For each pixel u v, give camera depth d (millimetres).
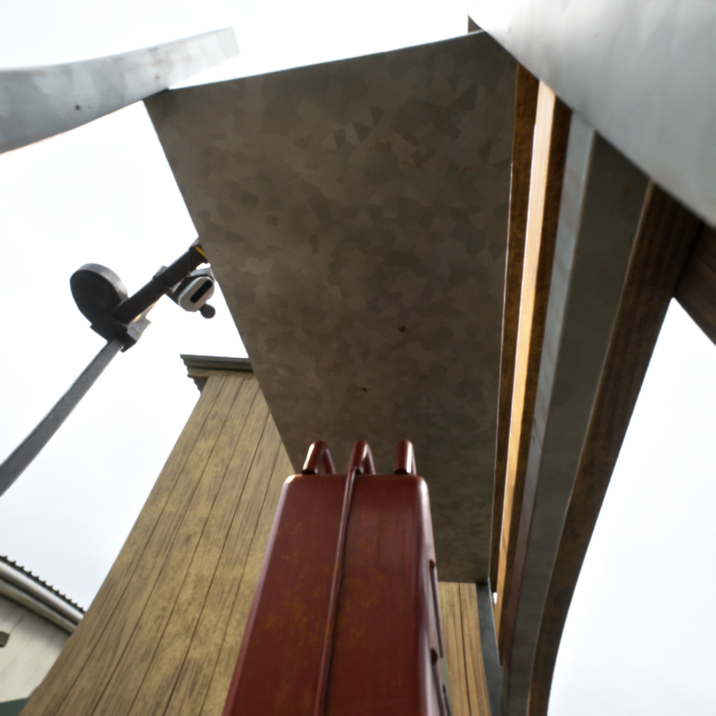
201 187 560
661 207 319
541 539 359
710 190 98
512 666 549
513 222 907
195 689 1964
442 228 558
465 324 647
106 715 1985
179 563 2410
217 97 491
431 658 394
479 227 551
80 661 2148
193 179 554
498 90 456
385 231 569
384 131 494
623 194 183
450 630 1957
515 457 991
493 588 1967
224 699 1916
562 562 655
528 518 353
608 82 148
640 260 346
